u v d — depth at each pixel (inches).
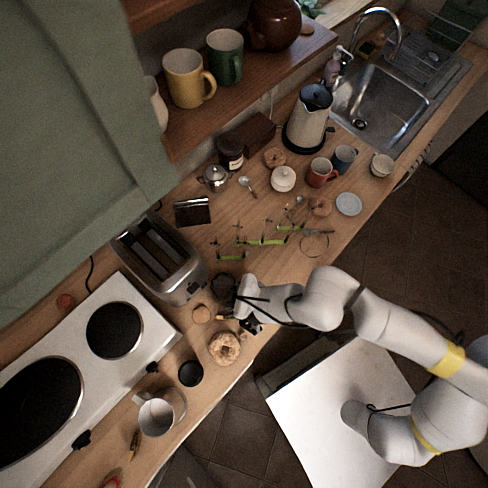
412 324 16.65
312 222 40.82
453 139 79.67
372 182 44.36
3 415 26.76
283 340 67.38
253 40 25.34
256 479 56.06
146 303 31.91
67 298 32.59
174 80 21.98
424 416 21.64
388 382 39.74
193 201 39.42
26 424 26.51
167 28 23.69
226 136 39.20
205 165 43.06
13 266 12.33
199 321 34.08
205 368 32.47
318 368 39.86
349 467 35.32
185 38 25.93
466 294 75.45
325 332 63.58
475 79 56.93
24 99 8.40
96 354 29.26
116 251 29.37
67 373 28.05
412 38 59.36
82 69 8.80
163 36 23.96
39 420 26.59
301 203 41.89
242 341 33.92
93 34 8.35
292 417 37.16
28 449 26.00
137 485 27.82
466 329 71.66
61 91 9.04
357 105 59.71
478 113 70.09
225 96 25.82
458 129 76.59
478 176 81.68
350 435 36.72
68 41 8.00
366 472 35.32
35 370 27.96
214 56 23.41
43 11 7.36
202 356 32.94
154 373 31.79
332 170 40.61
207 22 26.51
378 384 39.55
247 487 55.50
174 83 22.28
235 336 34.07
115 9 8.37
